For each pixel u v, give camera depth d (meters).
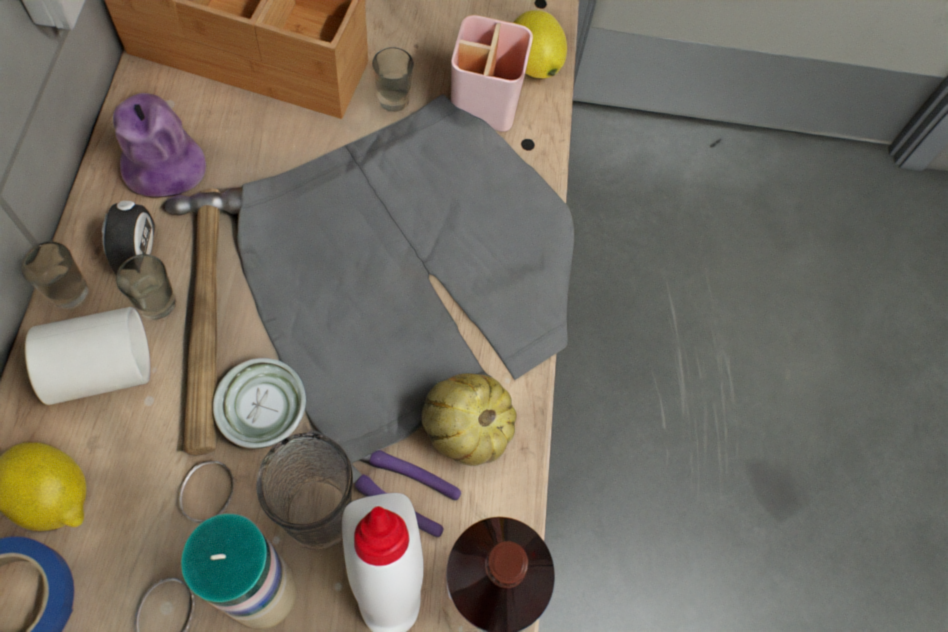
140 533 0.840
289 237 0.994
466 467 0.894
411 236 1.007
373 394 0.918
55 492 0.789
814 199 2.163
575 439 1.836
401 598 0.621
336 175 1.034
